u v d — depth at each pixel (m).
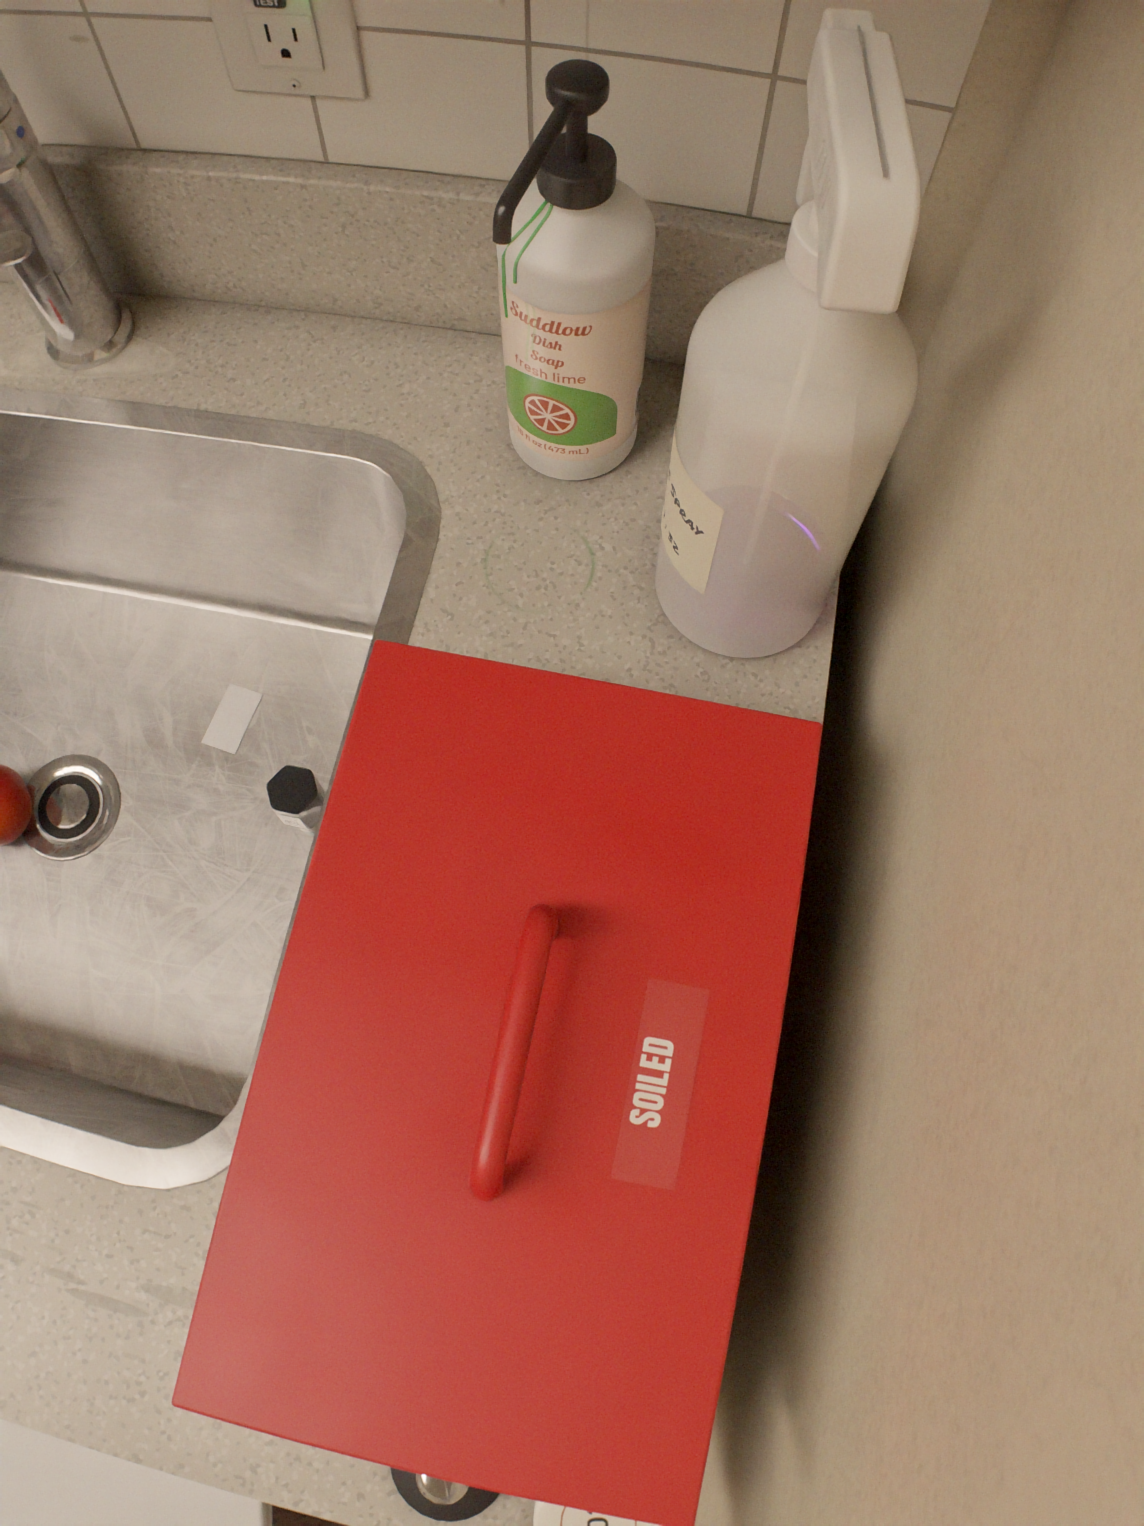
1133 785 0.228
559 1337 0.328
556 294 0.423
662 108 0.441
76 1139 0.431
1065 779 0.269
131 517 0.652
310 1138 0.351
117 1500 0.763
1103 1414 0.177
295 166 0.504
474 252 0.528
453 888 0.383
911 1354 0.282
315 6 0.417
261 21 0.425
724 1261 0.337
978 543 0.390
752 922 0.379
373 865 0.386
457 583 0.529
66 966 0.643
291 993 0.369
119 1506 0.761
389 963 0.373
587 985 0.371
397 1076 0.359
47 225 0.494
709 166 0.466
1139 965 0.208
